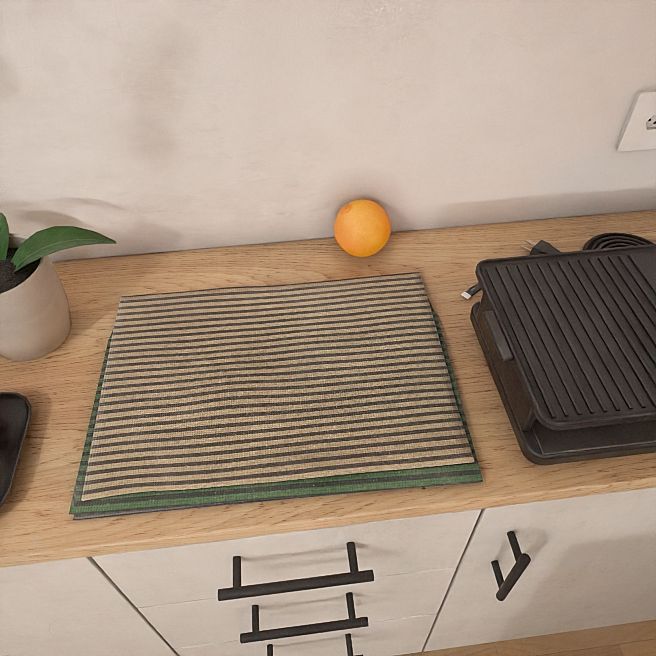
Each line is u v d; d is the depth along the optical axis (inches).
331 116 29.09
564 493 23.78
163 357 27.99
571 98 29.94
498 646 47.66
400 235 34.83
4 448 24.96
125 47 25.49
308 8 25.20
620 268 27.12
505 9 26.22
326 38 26.23
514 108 29.98
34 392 27.26
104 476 23.71
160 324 29.47
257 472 23.73
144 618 29.83
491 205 34.58
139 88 26.90
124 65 26.06
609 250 27.73
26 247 26.89
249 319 29.66
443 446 24.43
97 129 28.14
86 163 29.41
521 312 25.28
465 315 30.25
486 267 27.30
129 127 28.26
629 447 23.45
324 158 30.84
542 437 23.69
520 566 25.23
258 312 29.96
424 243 34.29
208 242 34.11
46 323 27.23
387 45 26.79
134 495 23.26
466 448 24.35
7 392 26.41
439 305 30.77
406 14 25.87
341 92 28.22
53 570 23.60
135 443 24.74
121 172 30.02
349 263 33.17
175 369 27.49
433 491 23.57
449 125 30.26
